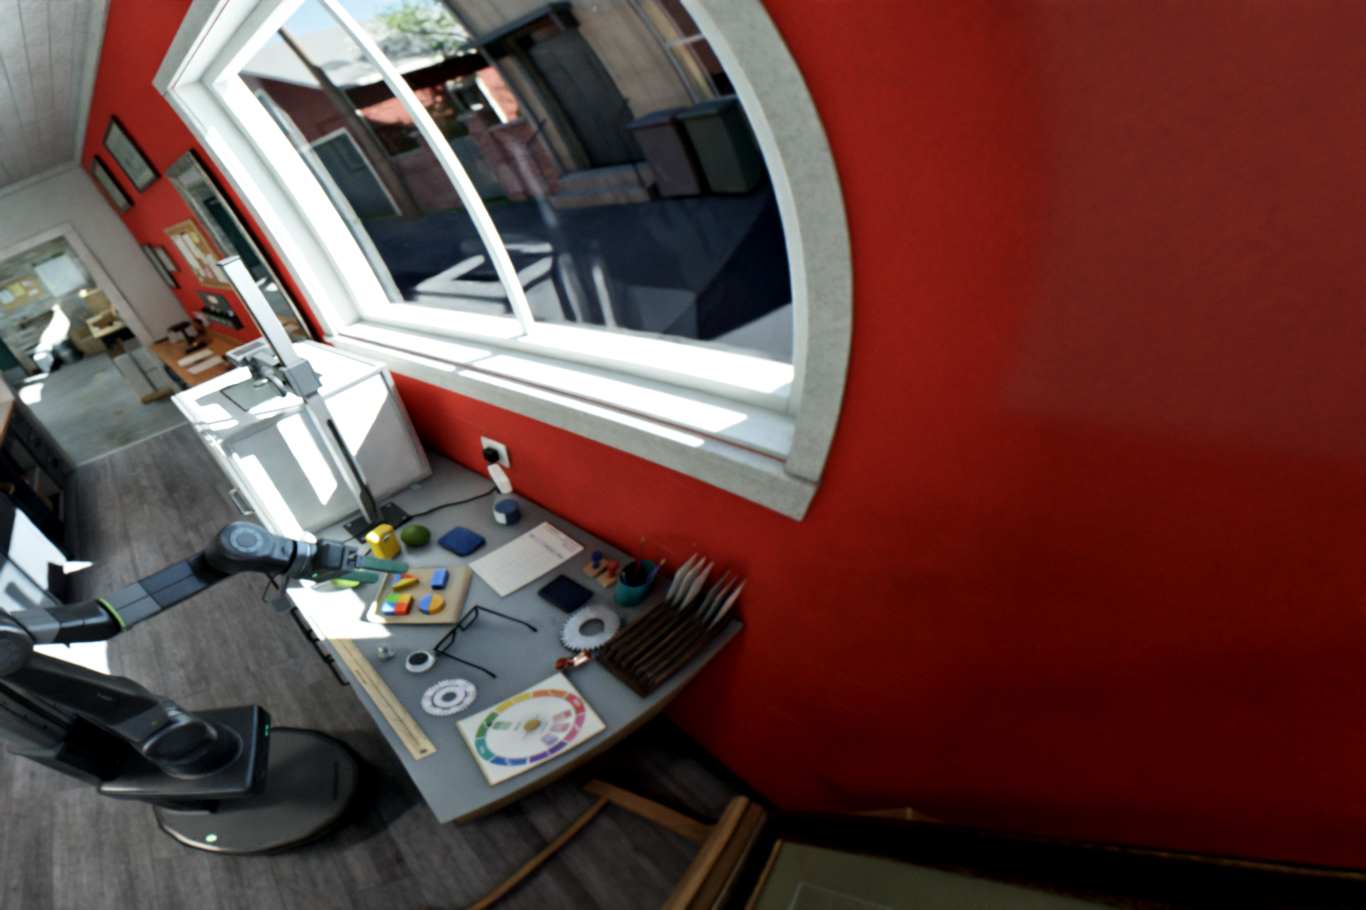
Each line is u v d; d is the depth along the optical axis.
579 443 0.662
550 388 0.697
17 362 9.216
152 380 5.129
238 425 1.194
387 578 0.884
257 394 1.598
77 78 2.030
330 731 0.956
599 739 0.191
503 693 0.435
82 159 3.568
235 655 1.518
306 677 1.258
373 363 1.161
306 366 1.015
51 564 2.399
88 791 0.976
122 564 2.494
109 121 2.167
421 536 0.932
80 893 0.398
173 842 0.622
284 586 0.587
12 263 8.971
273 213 1.437
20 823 0.834
